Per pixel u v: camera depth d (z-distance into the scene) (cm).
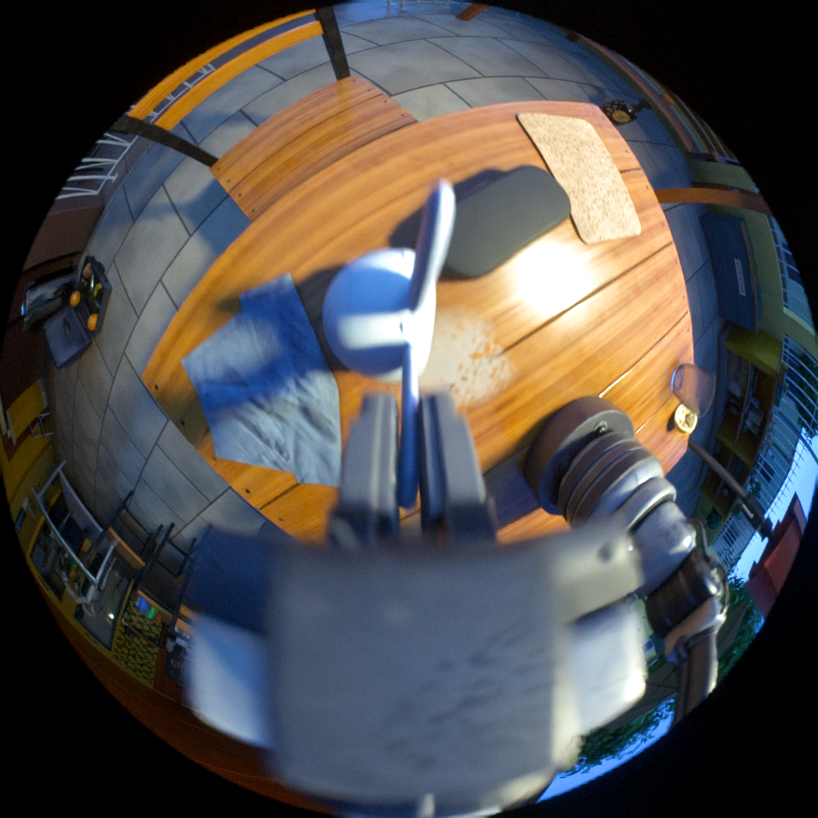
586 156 16.1
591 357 28.7
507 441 32.6
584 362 28.9
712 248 66.9
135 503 123.2
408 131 16.1
